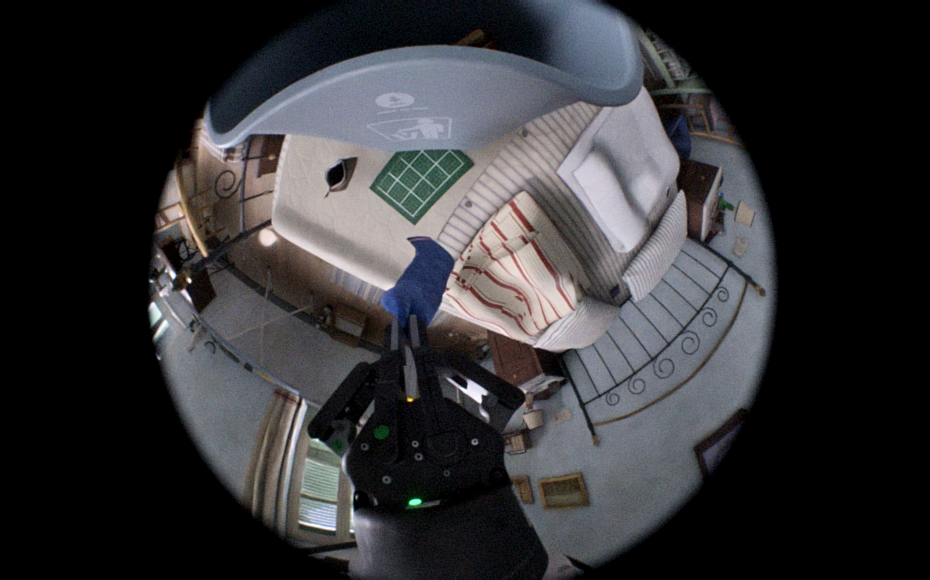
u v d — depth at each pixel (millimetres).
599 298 745
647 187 346
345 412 63
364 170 340
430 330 1616
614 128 262
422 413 69
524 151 353
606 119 250
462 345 1824
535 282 440
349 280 1178
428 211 435
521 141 339
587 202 422
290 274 1062
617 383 686
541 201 440
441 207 432
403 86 62
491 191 419
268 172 286
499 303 565
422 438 57
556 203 444
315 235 404
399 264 521
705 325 305
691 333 379
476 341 1801
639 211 385
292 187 307
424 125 151
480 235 471
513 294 586
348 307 1333
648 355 589
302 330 1209
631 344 721
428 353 102
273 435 390
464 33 80
